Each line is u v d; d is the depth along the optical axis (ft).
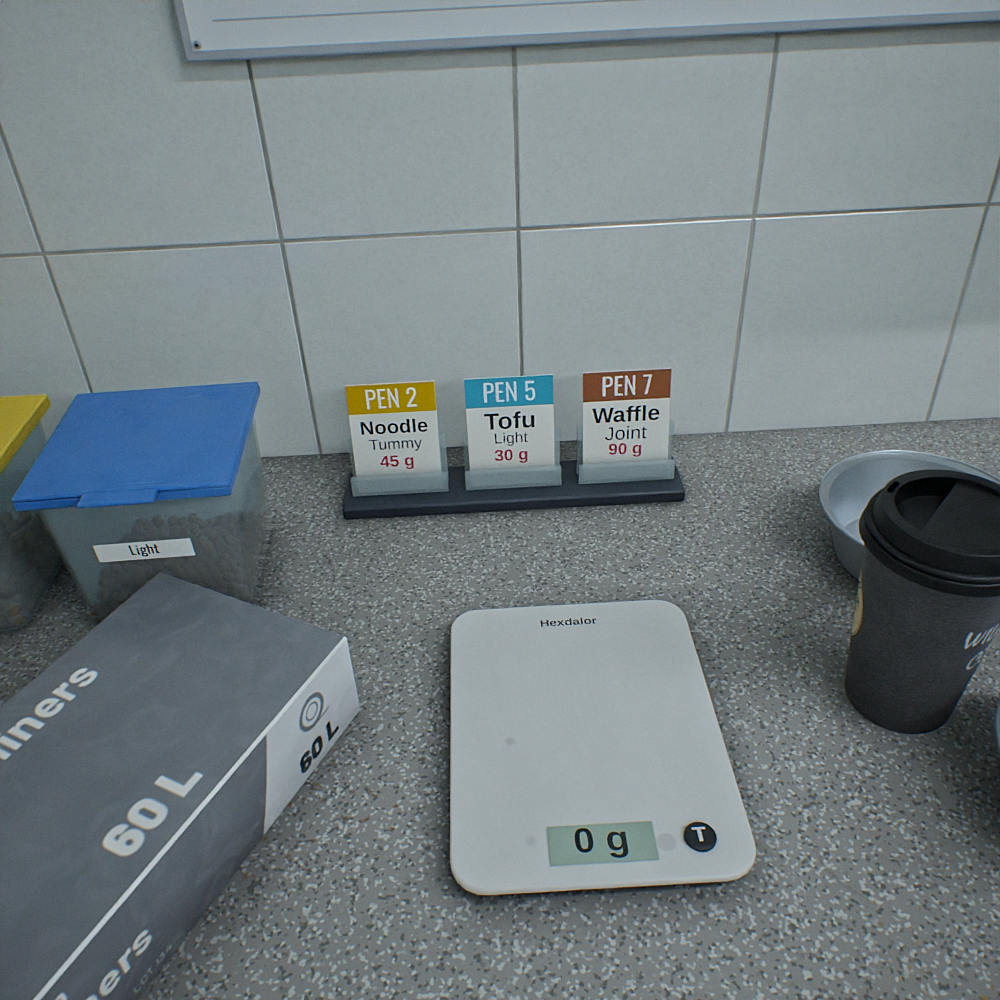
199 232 2.438
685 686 1.925
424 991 1.487
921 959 1.497
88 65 2.187
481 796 1.721
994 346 2.738
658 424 2.529
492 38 2.144
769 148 2.366
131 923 1.424
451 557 2.402
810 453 2.739
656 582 2.288
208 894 1.603
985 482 1.727
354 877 1.658
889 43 2.228
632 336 2.671
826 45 2.225
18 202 2.371
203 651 1.828
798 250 2.534
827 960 1.502
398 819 1.755
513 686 1.945
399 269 2.521
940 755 1.826
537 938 1.552
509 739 1.829
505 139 2.326
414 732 1.927
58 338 2.603
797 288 2.601
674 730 1.831
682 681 1.937
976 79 2.285
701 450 2.777
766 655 2.069
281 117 2.273
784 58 2.239
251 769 1.636
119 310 2.560
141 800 1.541
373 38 2.133
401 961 1.529
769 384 2.785
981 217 2.499
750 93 2.284
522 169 2.372
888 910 1.568
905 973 1.480
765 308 2.634
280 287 2.538
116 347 2.626
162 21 2.137
